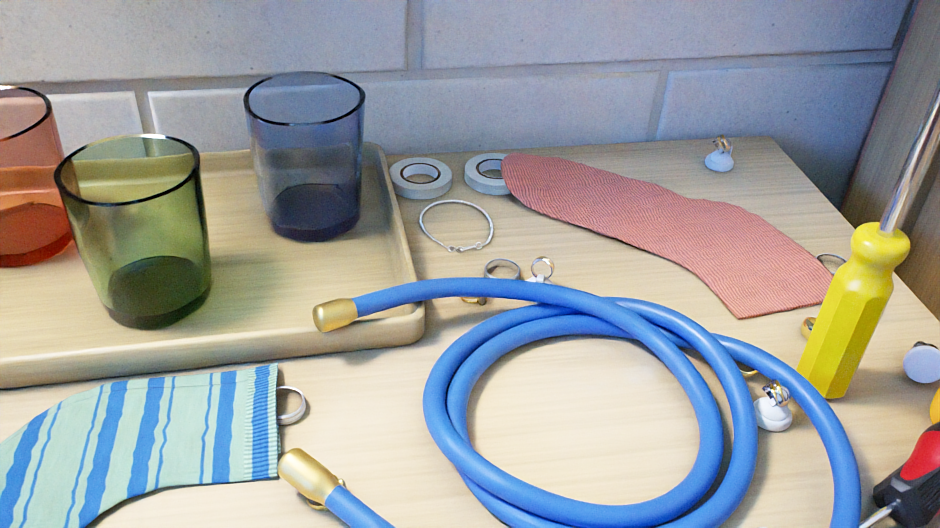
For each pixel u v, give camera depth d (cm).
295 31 61.4
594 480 43.0
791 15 66.9
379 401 46.8
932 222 64.5
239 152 63.0
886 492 40.9
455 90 66.4
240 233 57.8
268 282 53.8
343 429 45.2
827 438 42.7
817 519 41.6
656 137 72.5
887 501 41.2
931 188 64.3
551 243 58.9
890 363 50.5
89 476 41.6
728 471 42.5
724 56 68.3
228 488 41.9
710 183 65.8
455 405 45.0
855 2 67.1
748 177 66.7
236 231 58.0
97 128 63.7
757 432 44.1
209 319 50.9
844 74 71.1
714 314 53.5
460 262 56.9
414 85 65.6
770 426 45.7
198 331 50.0
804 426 46.4
